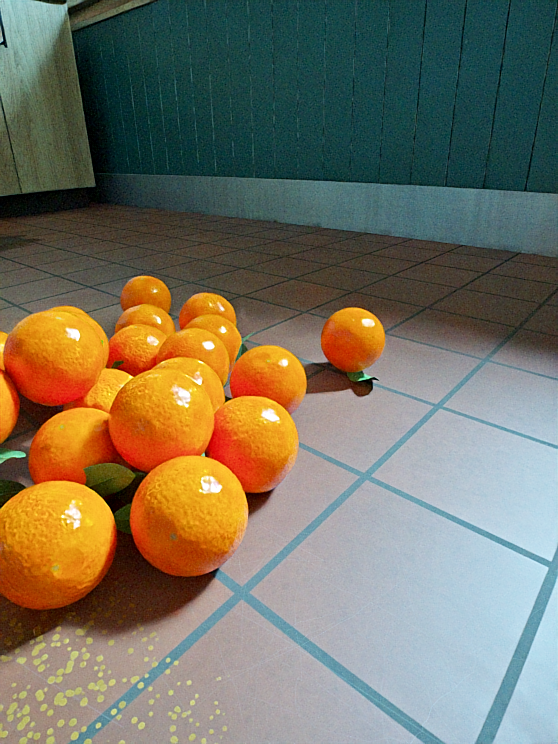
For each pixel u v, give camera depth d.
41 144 1.953
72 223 1.786
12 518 0.259
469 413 0.482
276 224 1.633
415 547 0.324
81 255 1.236
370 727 0.221
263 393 0.426
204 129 1.758
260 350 0.444
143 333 0.498
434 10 1.103
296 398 0.440
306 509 0.361
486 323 0.718
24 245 1.396
